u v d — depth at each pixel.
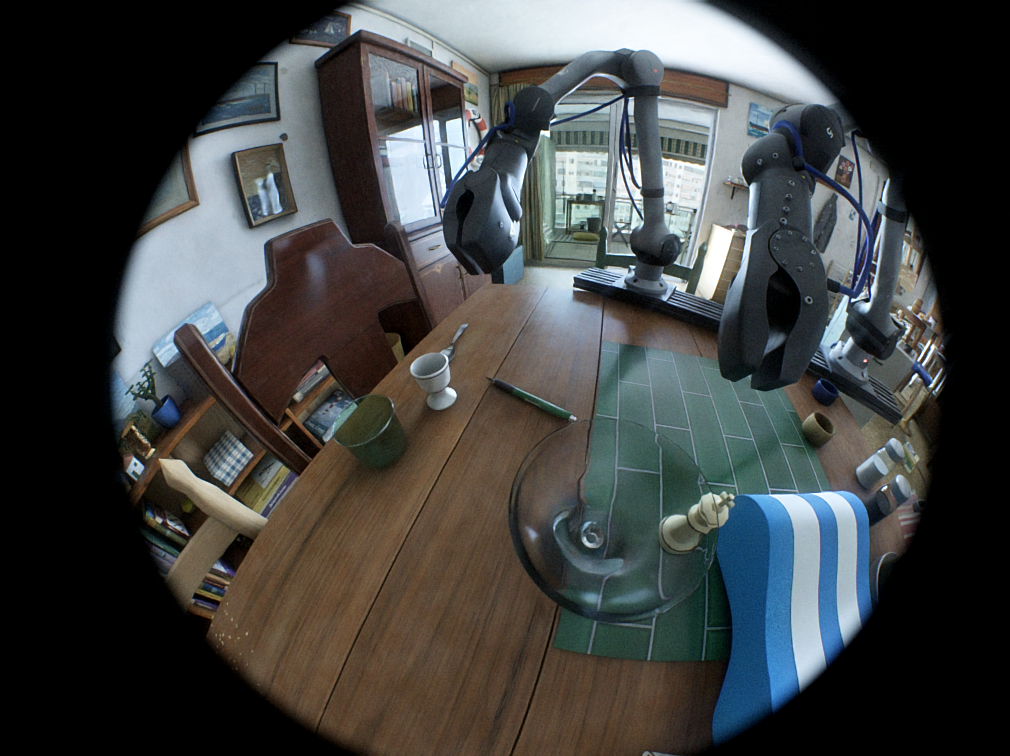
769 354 0.149
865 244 0.178
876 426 0.918
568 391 0.336
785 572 0.096
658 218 0.419
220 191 0.414
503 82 1.717
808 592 0.082
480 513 0.216
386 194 0.941
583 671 0.114
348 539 0.187
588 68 0.225
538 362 0.385
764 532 0.119
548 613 0.150
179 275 0.376
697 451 0.250
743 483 0.212
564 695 0.100
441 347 0.427
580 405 0.316
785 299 0.136
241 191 0.485
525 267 3.148
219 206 0.438
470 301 0.572
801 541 0.104
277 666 0.076
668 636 0.123
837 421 0.251
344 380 0.374
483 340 0.438
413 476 0.244
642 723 0.073
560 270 3.018
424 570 0.174
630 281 0.527
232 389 0.192
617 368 0.366
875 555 0.094
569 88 0.250
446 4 0.532
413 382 0.359
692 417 0.288
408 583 0.164
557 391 0.336
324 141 0.740
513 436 0.283
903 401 1.004
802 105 0.081
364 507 0.214
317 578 0.153
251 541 0.605
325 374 0.975
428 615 0.146
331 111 0.629
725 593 0.138
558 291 0.600
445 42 0.986
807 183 0.128
